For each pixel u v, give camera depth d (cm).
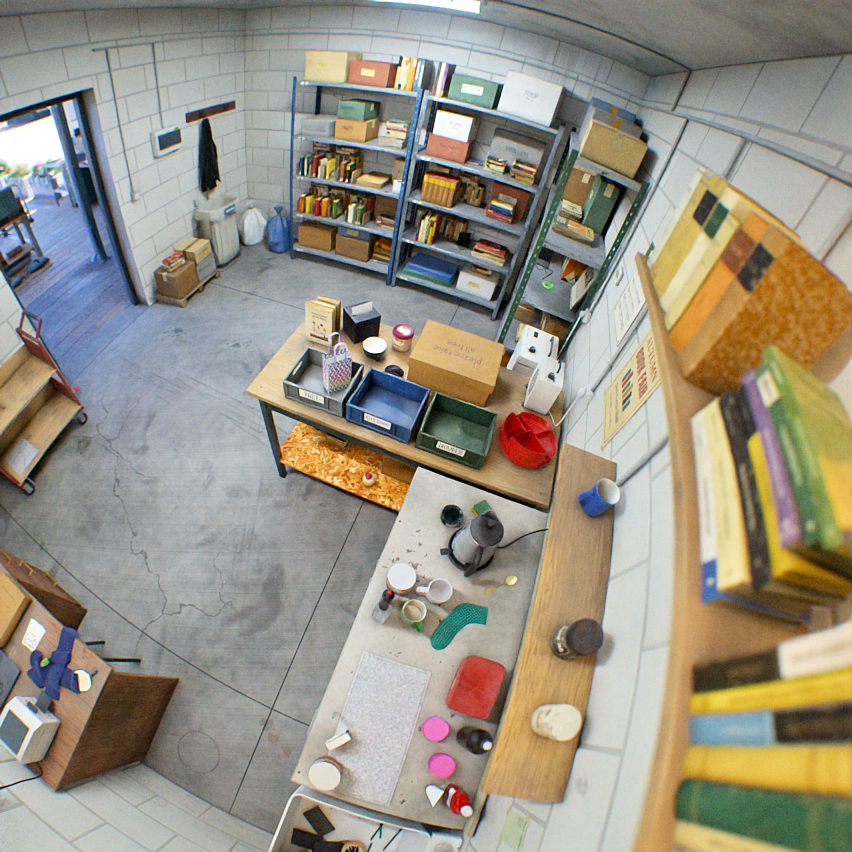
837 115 36.3
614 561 96.1
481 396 187.0
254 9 201.1
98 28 112.7
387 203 336.3
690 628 29.0
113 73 143.8
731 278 42.3
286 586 203.5
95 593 165.7
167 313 308.2
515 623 131.1
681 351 53.5
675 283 59.3
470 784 93.5
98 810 68.6
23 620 92.5
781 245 31.3
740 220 43.9
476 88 216.8
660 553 76.5
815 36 32.7
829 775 10.1
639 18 78.1
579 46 188.1
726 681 22.1
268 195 373.7
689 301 52.9
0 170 409.2
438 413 184.3
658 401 103.2
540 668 78.2
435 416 183.0
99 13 106.3
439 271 365.7
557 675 77.5
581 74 208.4
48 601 126.3
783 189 55.4
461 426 182.5
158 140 213.2
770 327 39.0
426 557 140.6
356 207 330.7
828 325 34.2
